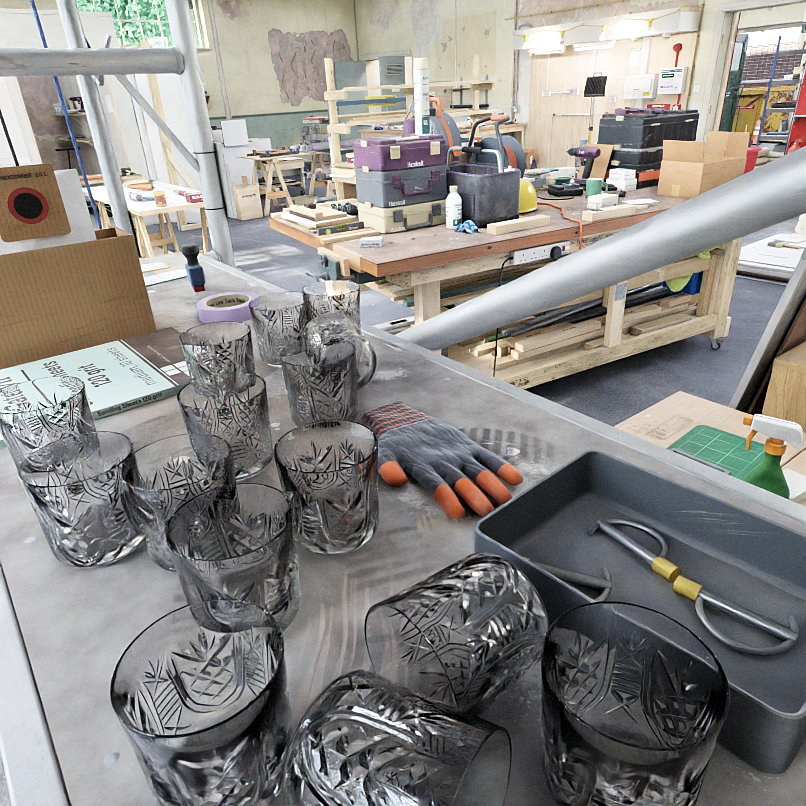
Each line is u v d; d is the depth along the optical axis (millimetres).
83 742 378
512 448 651
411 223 2823
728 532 479
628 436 661
